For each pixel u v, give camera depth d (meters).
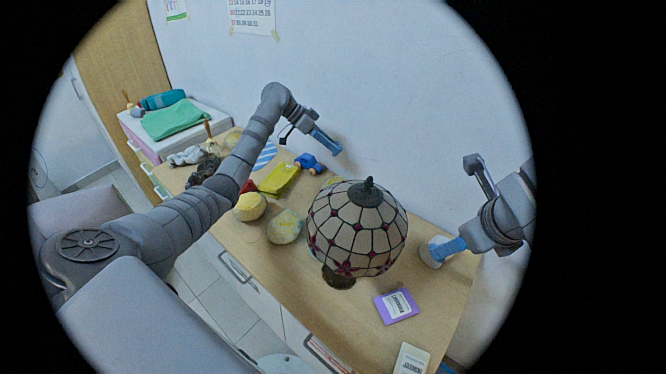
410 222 0.701
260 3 0.690
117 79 1.299
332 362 0.623
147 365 0.104
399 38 0.488
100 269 0.186
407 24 0.457
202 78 1.225
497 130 0.441
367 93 0.631
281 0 0.636
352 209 0.363
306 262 0.622
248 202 0.696
